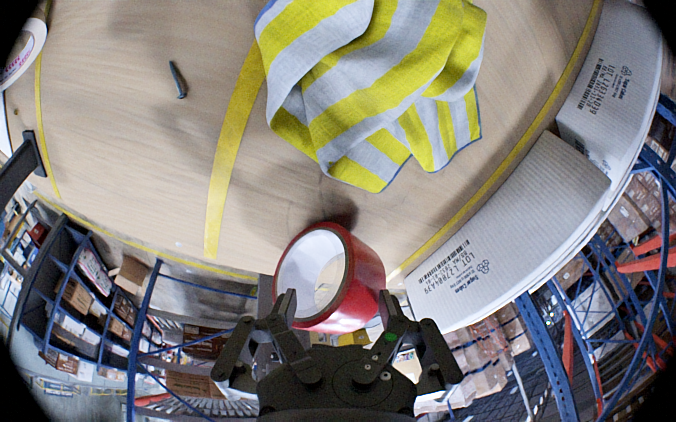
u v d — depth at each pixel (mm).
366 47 81
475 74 92
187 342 1108
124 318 1632
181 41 82
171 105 110
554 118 169
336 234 186
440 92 112
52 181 83
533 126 175
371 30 82
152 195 155
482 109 157
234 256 238
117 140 107
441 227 272
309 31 74
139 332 875
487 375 4252
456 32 63
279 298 155
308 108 124
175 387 822
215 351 1280
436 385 74
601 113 95
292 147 159
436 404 4087
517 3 76
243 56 104
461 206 249
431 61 72
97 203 136
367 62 79
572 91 133
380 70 80
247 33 94
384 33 80
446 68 104
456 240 283
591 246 2381
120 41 57
